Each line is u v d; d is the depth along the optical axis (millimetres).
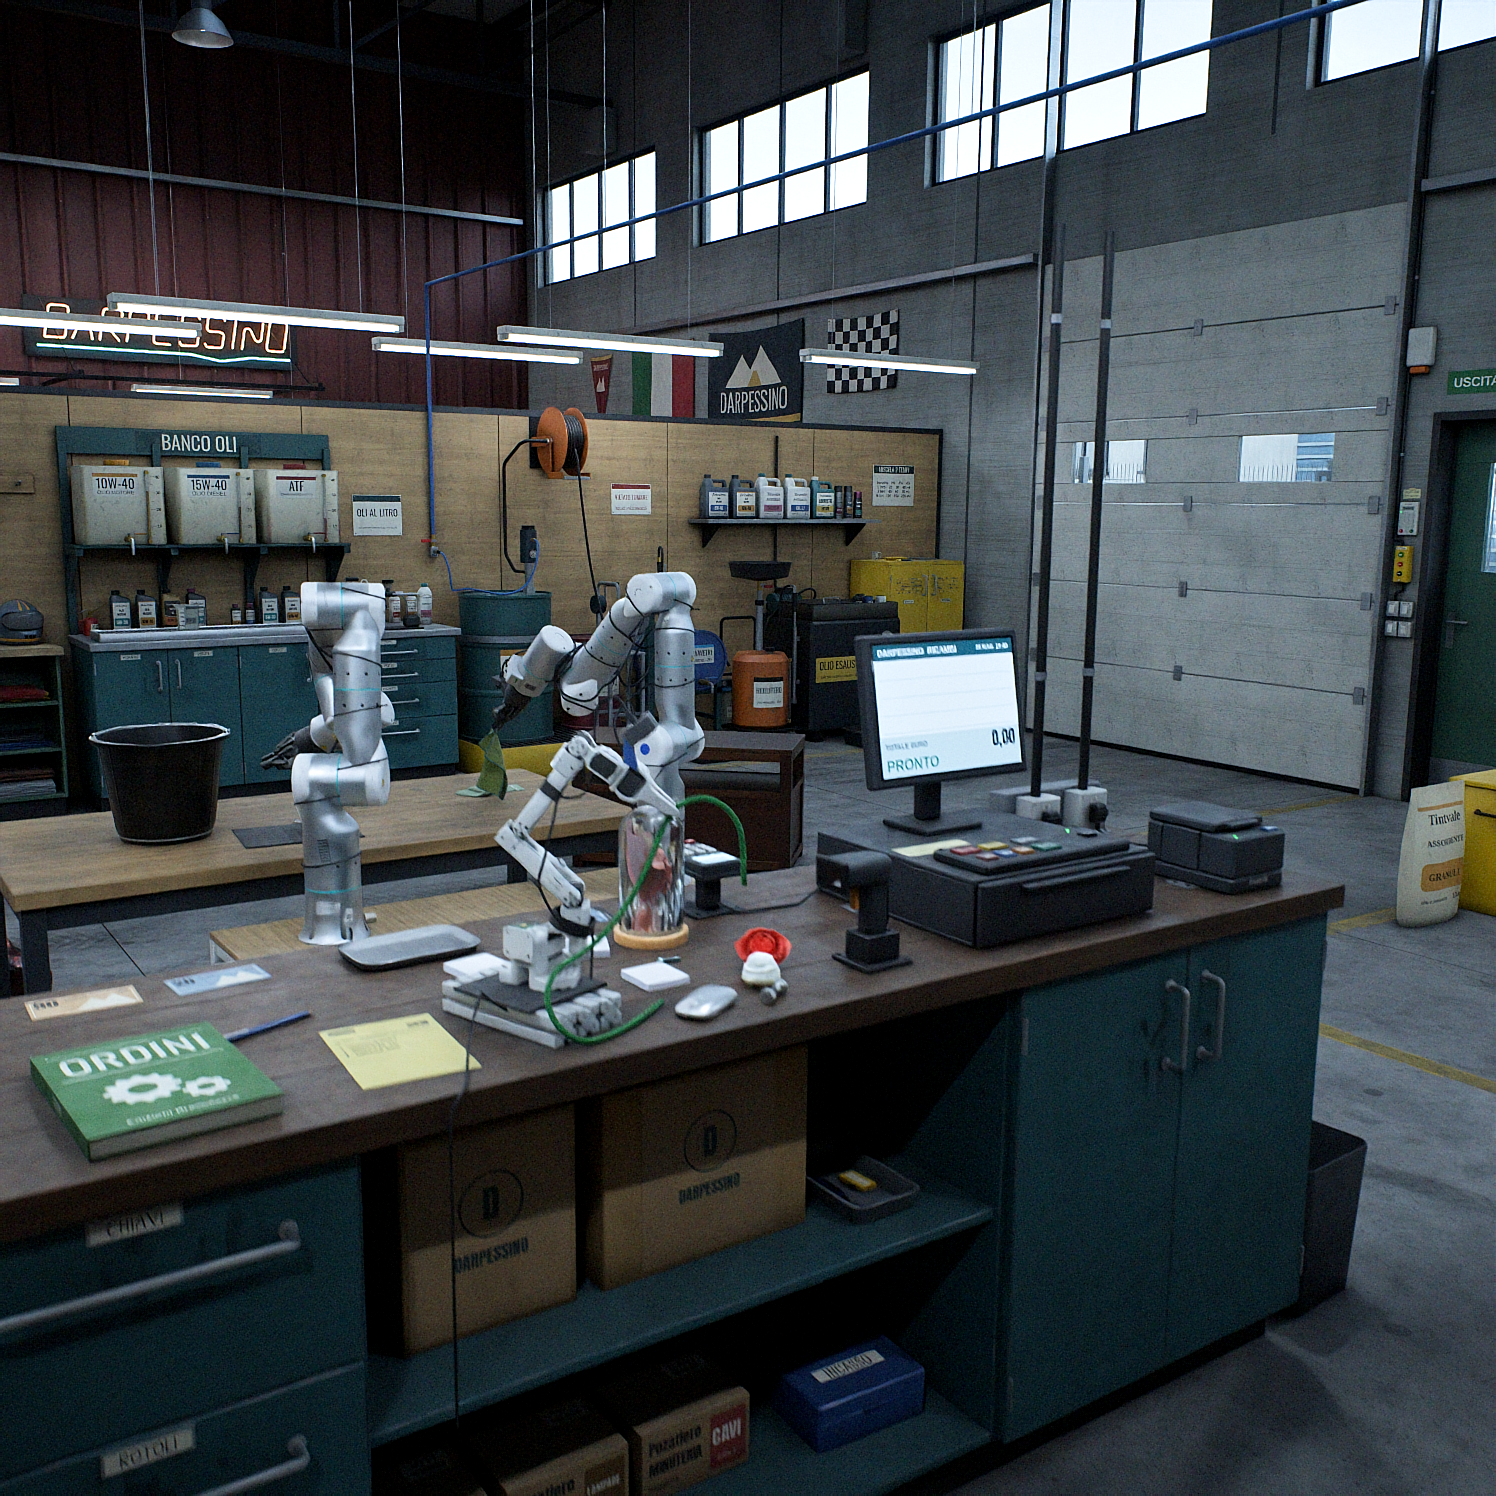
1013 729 2669
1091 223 9684
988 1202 2364
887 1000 2082
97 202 13979
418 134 15669
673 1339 2584
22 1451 1507
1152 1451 2546
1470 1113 3976
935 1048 2442
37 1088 1716
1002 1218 2349
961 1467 2442
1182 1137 2554
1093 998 2366
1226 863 2605
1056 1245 2401
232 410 8106
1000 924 2287
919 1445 2372
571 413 9020
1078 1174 2407
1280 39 8412
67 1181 1485
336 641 3346
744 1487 2267
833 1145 2525
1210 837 2630
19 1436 1503
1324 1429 2612
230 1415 1629
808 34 11994
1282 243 8438
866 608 10045
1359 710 8278
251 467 8207
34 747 7410
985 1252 2380
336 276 15387
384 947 2253
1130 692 9653
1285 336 8471
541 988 1927
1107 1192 2457
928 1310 2517
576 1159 2126
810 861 6677
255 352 14963
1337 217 8138
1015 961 2223
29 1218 1459
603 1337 1981
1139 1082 2464
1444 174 7685
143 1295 1555
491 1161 1959
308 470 8052
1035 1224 2363
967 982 2169
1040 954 2258
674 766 3717
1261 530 8714
